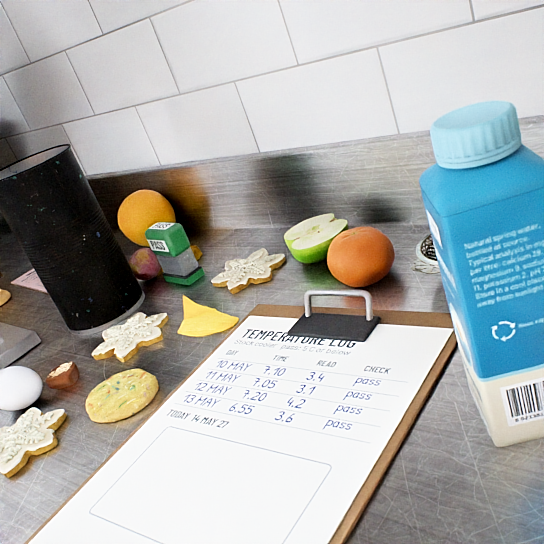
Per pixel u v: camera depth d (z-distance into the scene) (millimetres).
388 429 413
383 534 350
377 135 674
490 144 298
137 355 639
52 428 565
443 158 313
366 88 650
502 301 326
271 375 515
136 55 826
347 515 365
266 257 715
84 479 489
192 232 916
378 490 379
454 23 561
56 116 1015
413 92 622
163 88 830
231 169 804
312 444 426
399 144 636
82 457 515
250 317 615
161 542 395
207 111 806
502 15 534
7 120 1112
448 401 425
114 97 901
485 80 573
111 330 688
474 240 311
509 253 314
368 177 682
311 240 657
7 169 715
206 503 412
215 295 700
